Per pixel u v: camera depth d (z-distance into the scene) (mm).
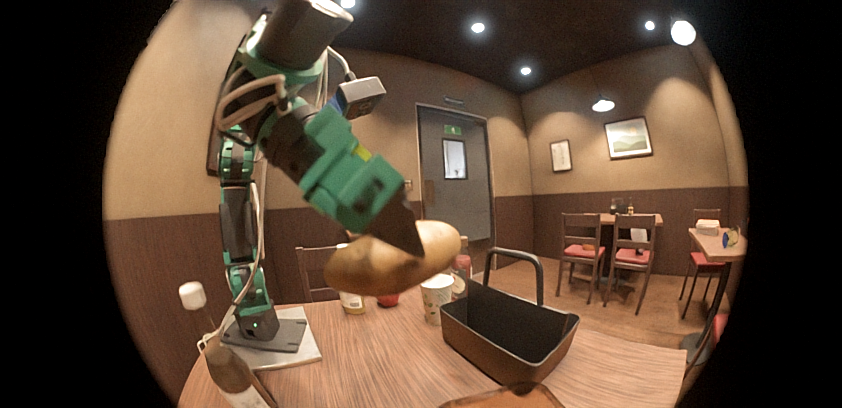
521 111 3081
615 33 925
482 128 2660
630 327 745
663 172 1146
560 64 1954
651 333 535
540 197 2954
